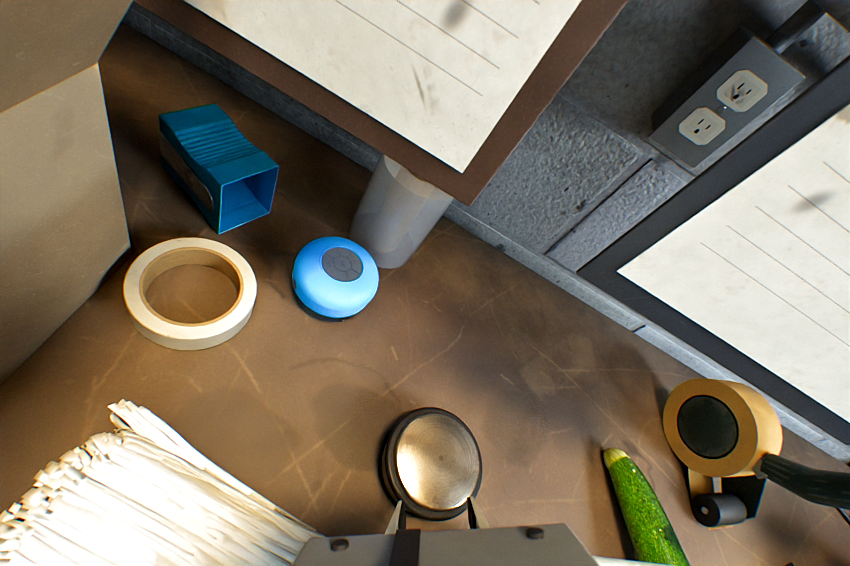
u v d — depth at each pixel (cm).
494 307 53.9
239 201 45.6
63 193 25.9
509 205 56.4
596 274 23.3
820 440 70.0
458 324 49.9
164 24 53.6
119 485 23.9
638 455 50.9
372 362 42.6
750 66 33.5
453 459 36.4
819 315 20.5
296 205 49.2
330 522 33.5
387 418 40.1
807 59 35.7
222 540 25.3
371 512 35.2
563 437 47.6
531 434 46.0
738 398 47.5
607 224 53.6
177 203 42.8
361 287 40.6
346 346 42.3
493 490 40.7
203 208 42.1
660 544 39.8
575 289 63.2
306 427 36.6
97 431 30.3
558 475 44.7
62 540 21.6
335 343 42.0
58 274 29.3
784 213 17.7
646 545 40.3
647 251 21.2
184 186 42.6
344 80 19.8
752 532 52.2
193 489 25.7
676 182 47.1
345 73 19.6
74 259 30.2
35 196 23.9
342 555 13.6
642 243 21.0
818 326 21.0
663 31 37.7
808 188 16.6
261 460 33.8
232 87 56.9
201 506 25.6
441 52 17.6
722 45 36.4
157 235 40.1
